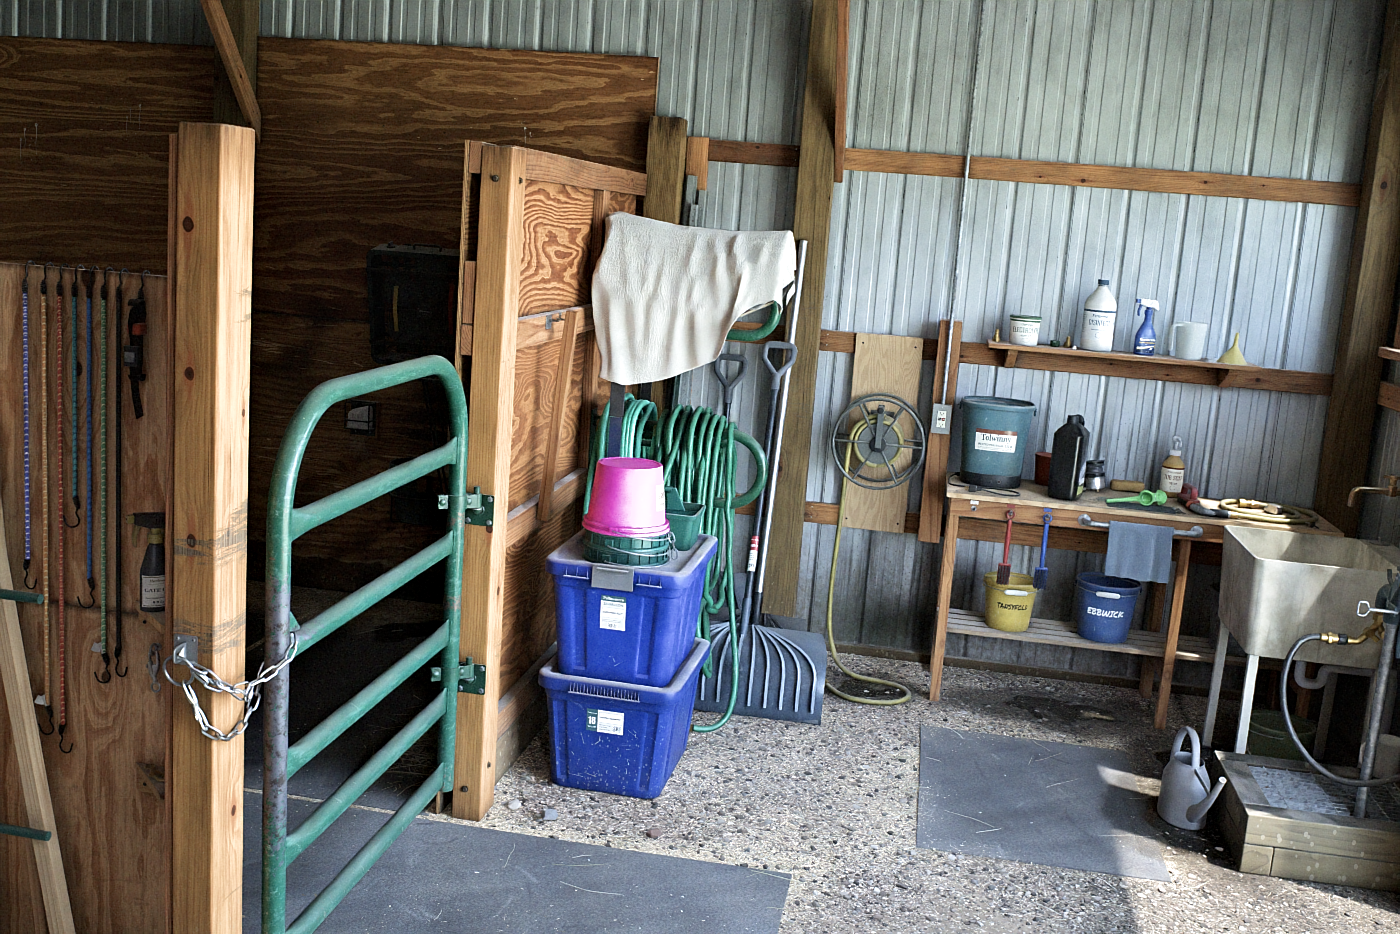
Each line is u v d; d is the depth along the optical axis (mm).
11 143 6327
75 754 2950
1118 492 5613
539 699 4831
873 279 5811
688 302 4797
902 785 4649
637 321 4824
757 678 5126
